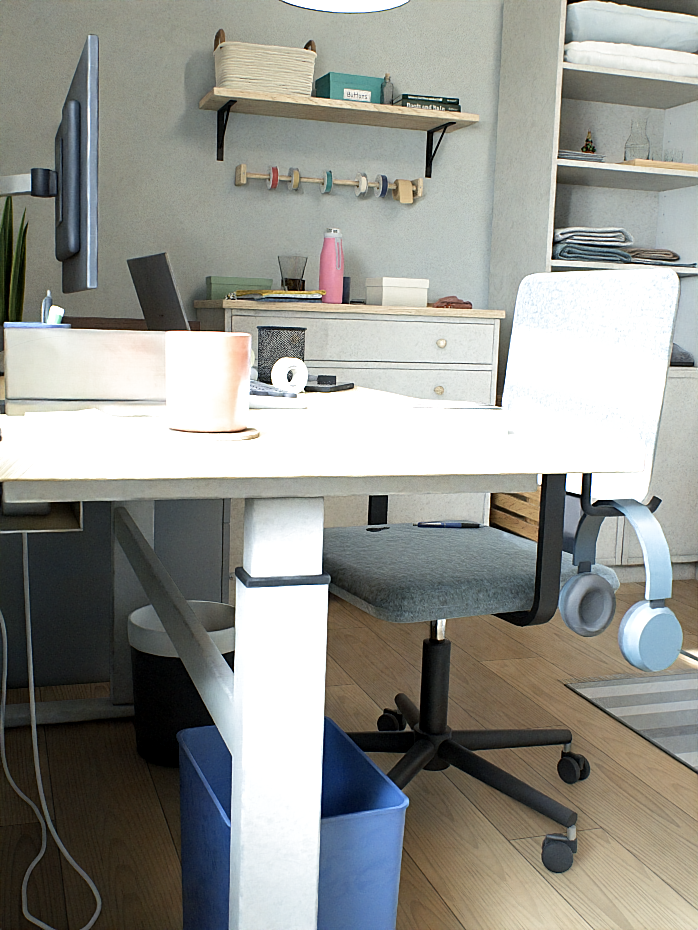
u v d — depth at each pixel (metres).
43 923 1.475
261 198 3.438
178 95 3.312
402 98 3.353
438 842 1.757
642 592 3.477
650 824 1.847
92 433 1.010
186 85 3.315
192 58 3.310
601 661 2.742
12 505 1.216
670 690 2.521
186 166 3.350
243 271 3.453
